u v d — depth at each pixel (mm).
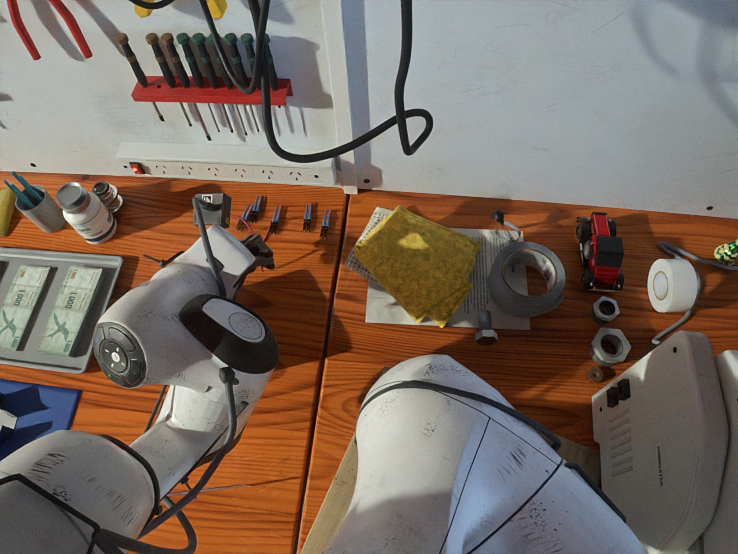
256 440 716
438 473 292
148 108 776
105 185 866
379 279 786
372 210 888
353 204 895
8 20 640
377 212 879
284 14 610
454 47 628
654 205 856
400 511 275
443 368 359
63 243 879
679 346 486
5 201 898
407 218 809
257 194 912
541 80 657
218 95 690
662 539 470
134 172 868
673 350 493
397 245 794
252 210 889
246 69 692
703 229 852
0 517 271
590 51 608
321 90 714
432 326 787
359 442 357
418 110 406
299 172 827
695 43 576
